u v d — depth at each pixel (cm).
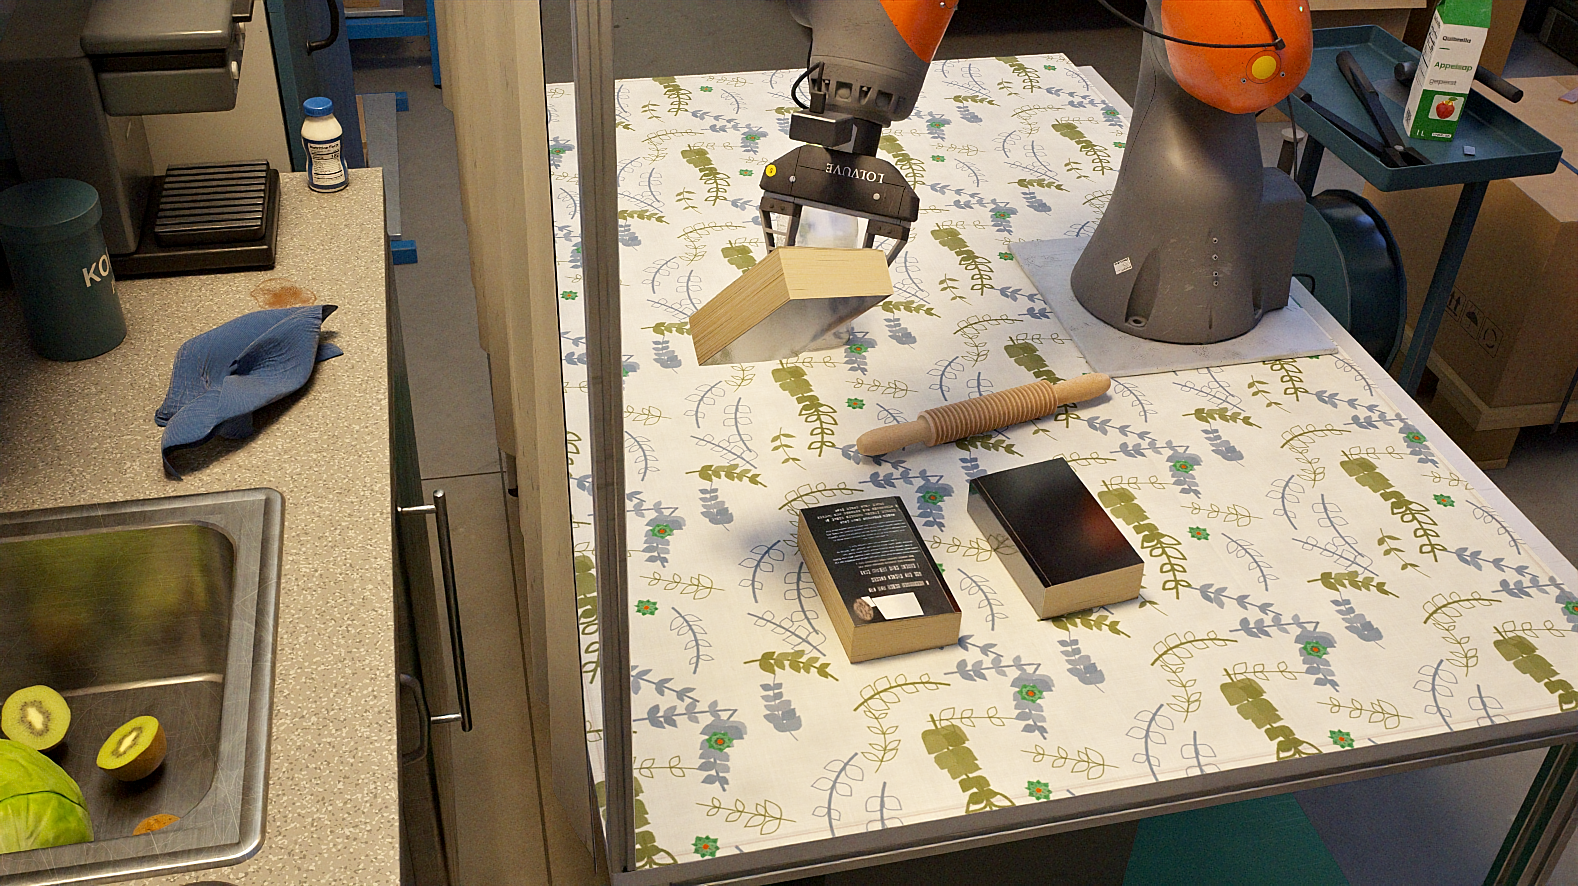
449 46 190.2
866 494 162.8
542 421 104.5
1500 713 141.1
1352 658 146.1
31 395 147.8
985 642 145.7
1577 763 149.9
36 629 136.3
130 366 152.3
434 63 415.8
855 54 133.5
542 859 218.1
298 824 108.7
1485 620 151.1
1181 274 184.1
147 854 105.8
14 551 131.6
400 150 390.4
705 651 143.1
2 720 132.2
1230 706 140.4
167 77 152.9
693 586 150.2
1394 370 319.0
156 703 139.8
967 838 133.1
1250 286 188.1
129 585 135.9
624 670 109.6
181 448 141.5
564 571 107.5
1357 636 148.5
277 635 123.4
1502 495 167.8
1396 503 165.4
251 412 144.3
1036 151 229.8
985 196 217.7
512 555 269.8
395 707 117.9
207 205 168.7
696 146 226.4
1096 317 191.3
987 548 156.6
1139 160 183.0
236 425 142.6
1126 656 145.0
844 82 134.4
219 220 166.5
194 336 157.0
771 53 449.6
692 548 154.7
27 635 136.4
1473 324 295.3
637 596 148.7
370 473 140.5
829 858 130.7
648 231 205.6
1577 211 272.3
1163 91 181.4
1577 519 290.2
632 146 225.5
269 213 171.8
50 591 134.5
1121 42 467.5
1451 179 229.0
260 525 133.7
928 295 195.6
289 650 122.2
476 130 143.8
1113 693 141.0
